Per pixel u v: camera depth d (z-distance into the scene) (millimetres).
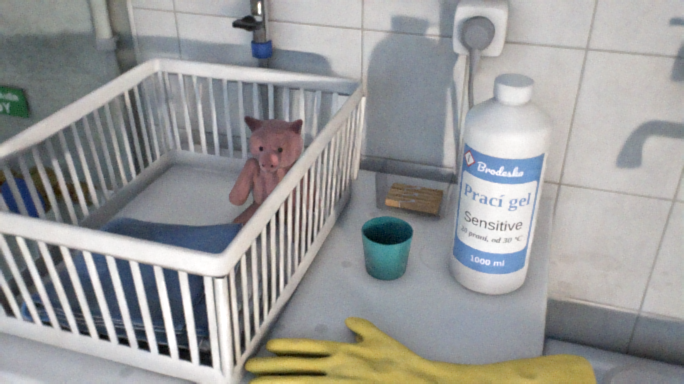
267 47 924
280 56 965
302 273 737
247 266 725
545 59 845
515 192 646
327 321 683
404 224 749
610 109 851
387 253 713
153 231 748
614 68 824
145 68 883
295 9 920
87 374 621
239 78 876
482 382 587
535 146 624
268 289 705
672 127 838
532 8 819
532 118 625
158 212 863
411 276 748
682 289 948
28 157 1255
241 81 878
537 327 674
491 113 632
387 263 723
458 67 887
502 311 695
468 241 695
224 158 943
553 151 905
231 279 527
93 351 632
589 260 972
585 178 910
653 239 923
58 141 1208
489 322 681
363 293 722
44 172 728
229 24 965
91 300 638
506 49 855
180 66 896
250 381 582
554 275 1004
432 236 817
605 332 1027
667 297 962
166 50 1023
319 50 940
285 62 967
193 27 987
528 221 674
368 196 902
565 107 869
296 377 586
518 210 659
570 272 993
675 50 792
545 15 819
